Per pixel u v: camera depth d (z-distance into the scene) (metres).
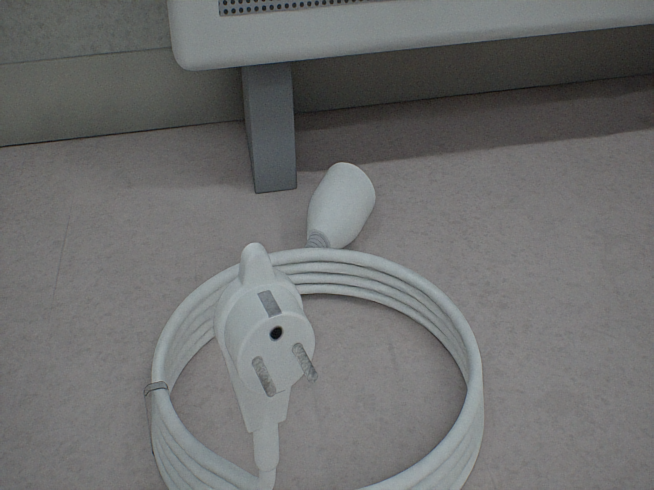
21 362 0.593
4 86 0.828
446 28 0.676
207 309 0.588
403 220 0.726
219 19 0.641
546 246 0.688
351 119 0.885
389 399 0.553
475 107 0.899
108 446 0.527
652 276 0.651
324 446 0.522
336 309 0.630
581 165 0.793
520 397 0.551
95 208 0.757
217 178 0.794
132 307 0.640
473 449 0.496
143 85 0.852
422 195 0.758
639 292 0.636
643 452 0.510
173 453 0.478
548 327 0.606
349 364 0.581
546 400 0.548
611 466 0.502
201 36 0.644
